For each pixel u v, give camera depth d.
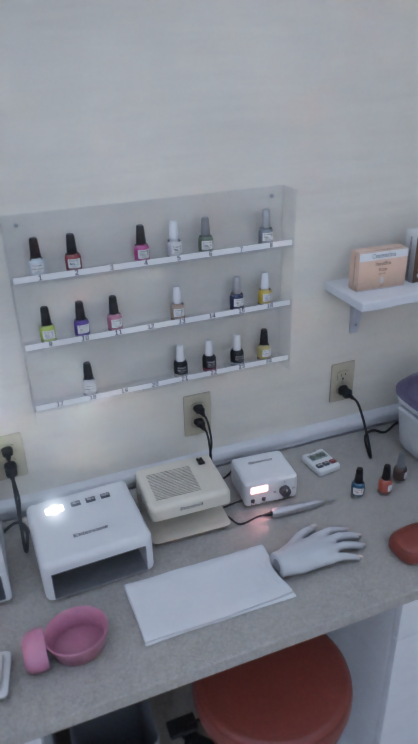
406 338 1.670
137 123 1.185
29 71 1.083
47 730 0.996
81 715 1.010
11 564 1.299
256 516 1.389
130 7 1.098
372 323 1.605
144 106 1.177
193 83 1.191
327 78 1.283
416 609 1.280
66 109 1.130
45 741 1.124
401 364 1.704
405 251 1.416
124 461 1.507
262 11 1.181
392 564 1.269
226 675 1.345
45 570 1.160
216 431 1.570
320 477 1.529
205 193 1.293
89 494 1.339
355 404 1.705
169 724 1.377
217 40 1.174
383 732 1.451
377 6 1.257
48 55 1.083
